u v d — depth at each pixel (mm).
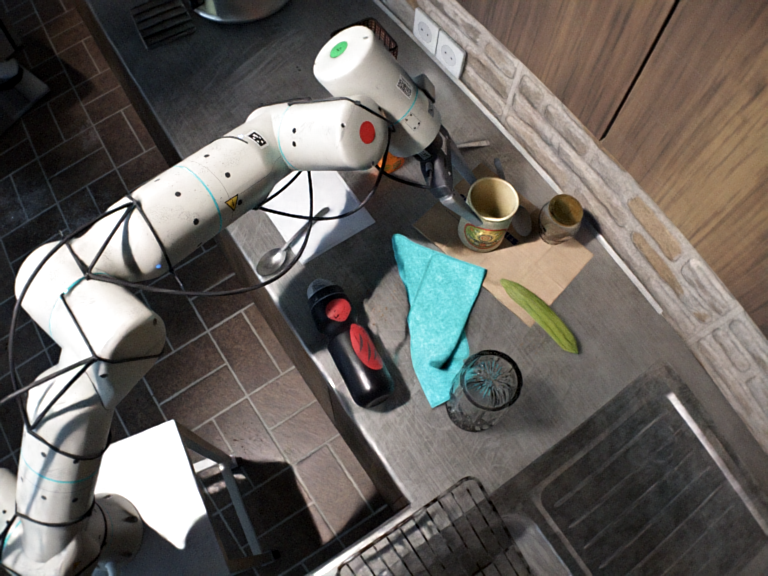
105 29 1375
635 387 1064
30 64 2485
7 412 1897
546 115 1122
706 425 1040
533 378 1071
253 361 1995
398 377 1067
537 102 1128
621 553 960
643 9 404
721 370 1044
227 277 2106
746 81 360
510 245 1165
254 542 1593
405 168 1229
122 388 644
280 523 1804
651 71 434
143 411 1920
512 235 1173
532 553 1057
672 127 447
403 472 1005
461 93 1309
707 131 417
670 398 1064
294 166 842
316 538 1790
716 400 1060
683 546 962
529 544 1046
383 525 975
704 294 989
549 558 990
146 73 1317
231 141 773
